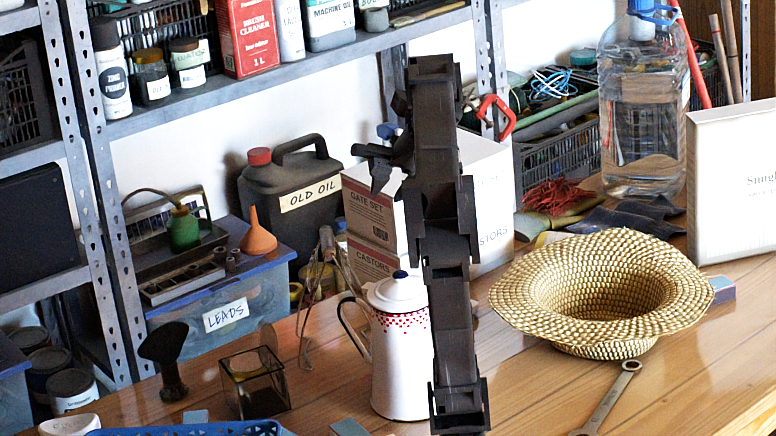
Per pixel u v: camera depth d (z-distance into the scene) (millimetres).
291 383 1896
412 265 1485
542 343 1942
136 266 2706
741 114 2044
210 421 1811
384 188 2043
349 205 2127
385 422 1776
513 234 2203
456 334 1549
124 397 1887
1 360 2381
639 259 1982
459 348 1562
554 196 2328
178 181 2960
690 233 2118
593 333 1782
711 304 1987
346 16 2698
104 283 2424
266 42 2585
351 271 1955
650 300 1953
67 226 2364
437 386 1598
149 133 2888
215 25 2720
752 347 1861
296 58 2635
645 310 1965
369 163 1751
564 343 1771
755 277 2063
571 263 2005
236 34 2531
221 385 1904
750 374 1792
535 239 2283
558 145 3210
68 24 2293
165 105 2454
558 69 3598
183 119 2940
